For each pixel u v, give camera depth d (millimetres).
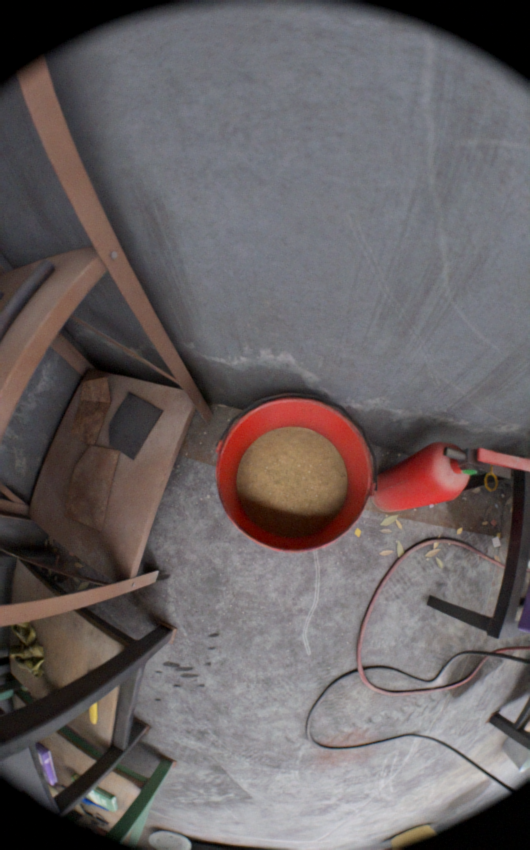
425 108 60
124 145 133
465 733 267
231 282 318
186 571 591
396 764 270
